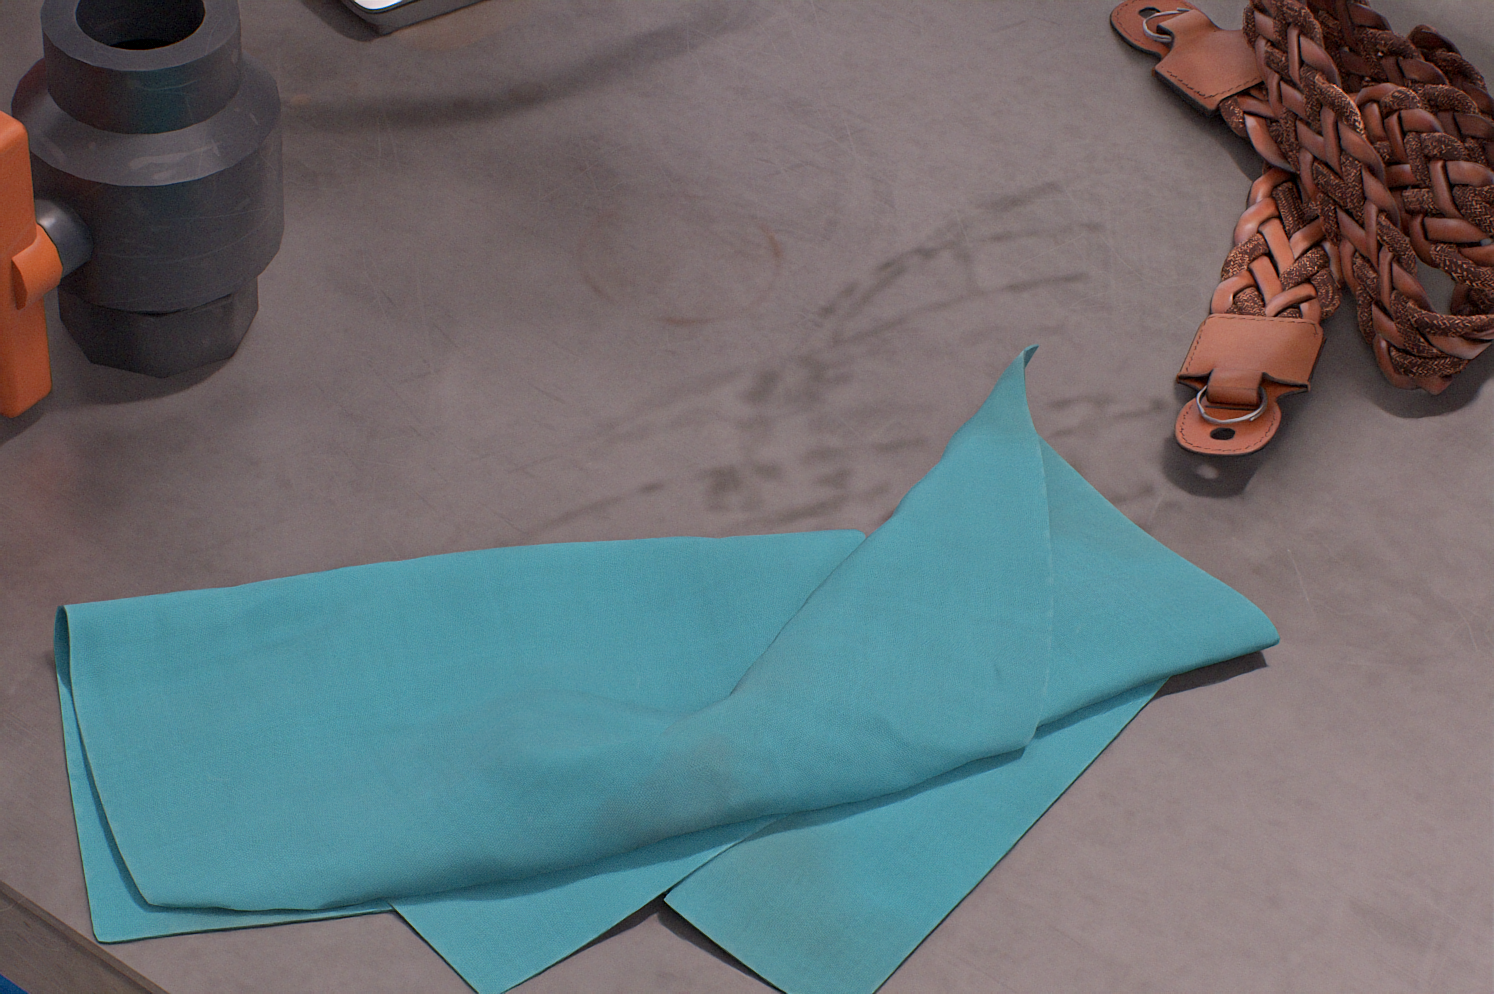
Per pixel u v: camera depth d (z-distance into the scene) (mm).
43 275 910
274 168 938
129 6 928
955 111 1084
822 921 840
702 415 974
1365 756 897
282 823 843
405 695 884
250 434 956
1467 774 895
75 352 975
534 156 1053
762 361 992
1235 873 865
